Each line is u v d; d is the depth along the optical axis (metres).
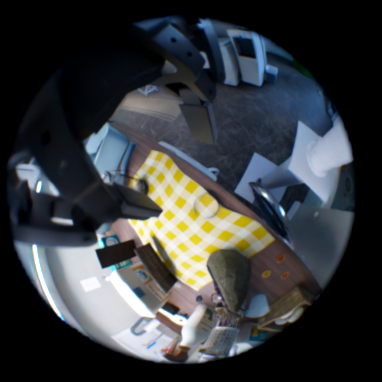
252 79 0.764
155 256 0.302
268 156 0.919
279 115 0.776
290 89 0.522
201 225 0.261
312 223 0.335
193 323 0.141
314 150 0.129
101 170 0.393
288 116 0.701
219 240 0.236
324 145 0.077
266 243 0.178
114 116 2.909
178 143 1.487
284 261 0.143
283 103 0.694
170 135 1.566
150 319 0.283
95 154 0.576
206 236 0.252
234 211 0.226
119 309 0.260
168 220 0.307
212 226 0.247
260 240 0.187
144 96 2.091
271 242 0.172
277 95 0.712
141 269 0.306
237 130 1.092
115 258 0.286
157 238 0.326
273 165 0.883
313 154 0.138
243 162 1.069
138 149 0.393
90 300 0.201
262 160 0.949
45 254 0.175
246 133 1.039
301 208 0.572
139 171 0.378
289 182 0.352
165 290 0.224
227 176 1.157
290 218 0.679
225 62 0.617
